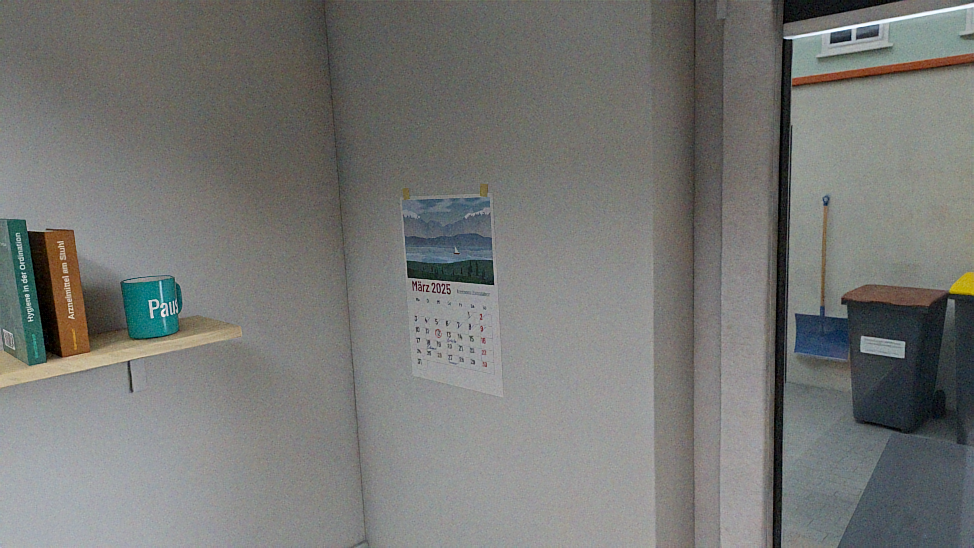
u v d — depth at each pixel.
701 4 1.020
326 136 1.484
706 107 1.036
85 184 1.147
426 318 1.369
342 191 1.512
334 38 1.452
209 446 1.339
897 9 0.849
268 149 1.386
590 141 1.037
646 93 0.961
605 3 0.986
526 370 1.198
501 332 1.228
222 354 1.344
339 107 1.475
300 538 1.509
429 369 1.385
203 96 1.282
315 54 1.450
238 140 1.338
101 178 1.164
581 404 1.122
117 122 1.177
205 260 1.306
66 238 0.999
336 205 1.515
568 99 1.054
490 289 1.230
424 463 1.443
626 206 1.009
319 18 1.452
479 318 1.261
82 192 1.145
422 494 1.463
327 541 1.563
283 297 1.434
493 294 1.227
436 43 1.239
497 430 1.271
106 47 1.157
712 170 1.043
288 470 1.473
